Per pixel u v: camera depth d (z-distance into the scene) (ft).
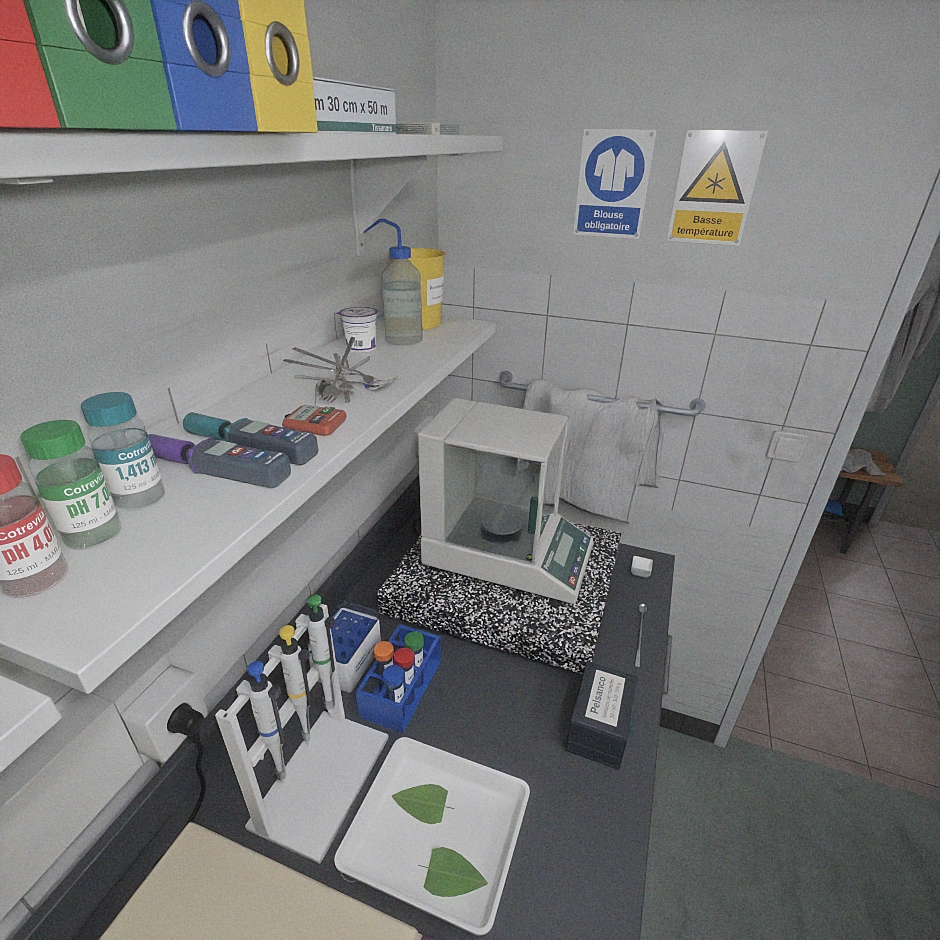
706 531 5.106
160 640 2.543
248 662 3.341
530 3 3.705
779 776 6.030
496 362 5.036
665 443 4.840
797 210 3.733
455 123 4.212
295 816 2.752
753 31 3.388
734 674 5.777
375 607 4.028
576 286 4.472
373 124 2.384
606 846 2.690
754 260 3.956
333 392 2.768
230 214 2.552
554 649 3.466
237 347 2.755
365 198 3.418
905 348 8.216
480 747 3.117
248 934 2.158
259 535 1.887
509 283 4.650
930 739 6.428
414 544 4.261
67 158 1.094
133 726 2.323
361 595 4.131
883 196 3.543
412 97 3.855
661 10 3.490
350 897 2.272
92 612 1.508
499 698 3.390
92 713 2.220
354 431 2.445
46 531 1.543
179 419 2.505
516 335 4.847
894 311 3.795
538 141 4.075
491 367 5.077
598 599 3.780
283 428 2.244
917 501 10.685
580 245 4.314
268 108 1.376
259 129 1.369
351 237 3.492
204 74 1.189
